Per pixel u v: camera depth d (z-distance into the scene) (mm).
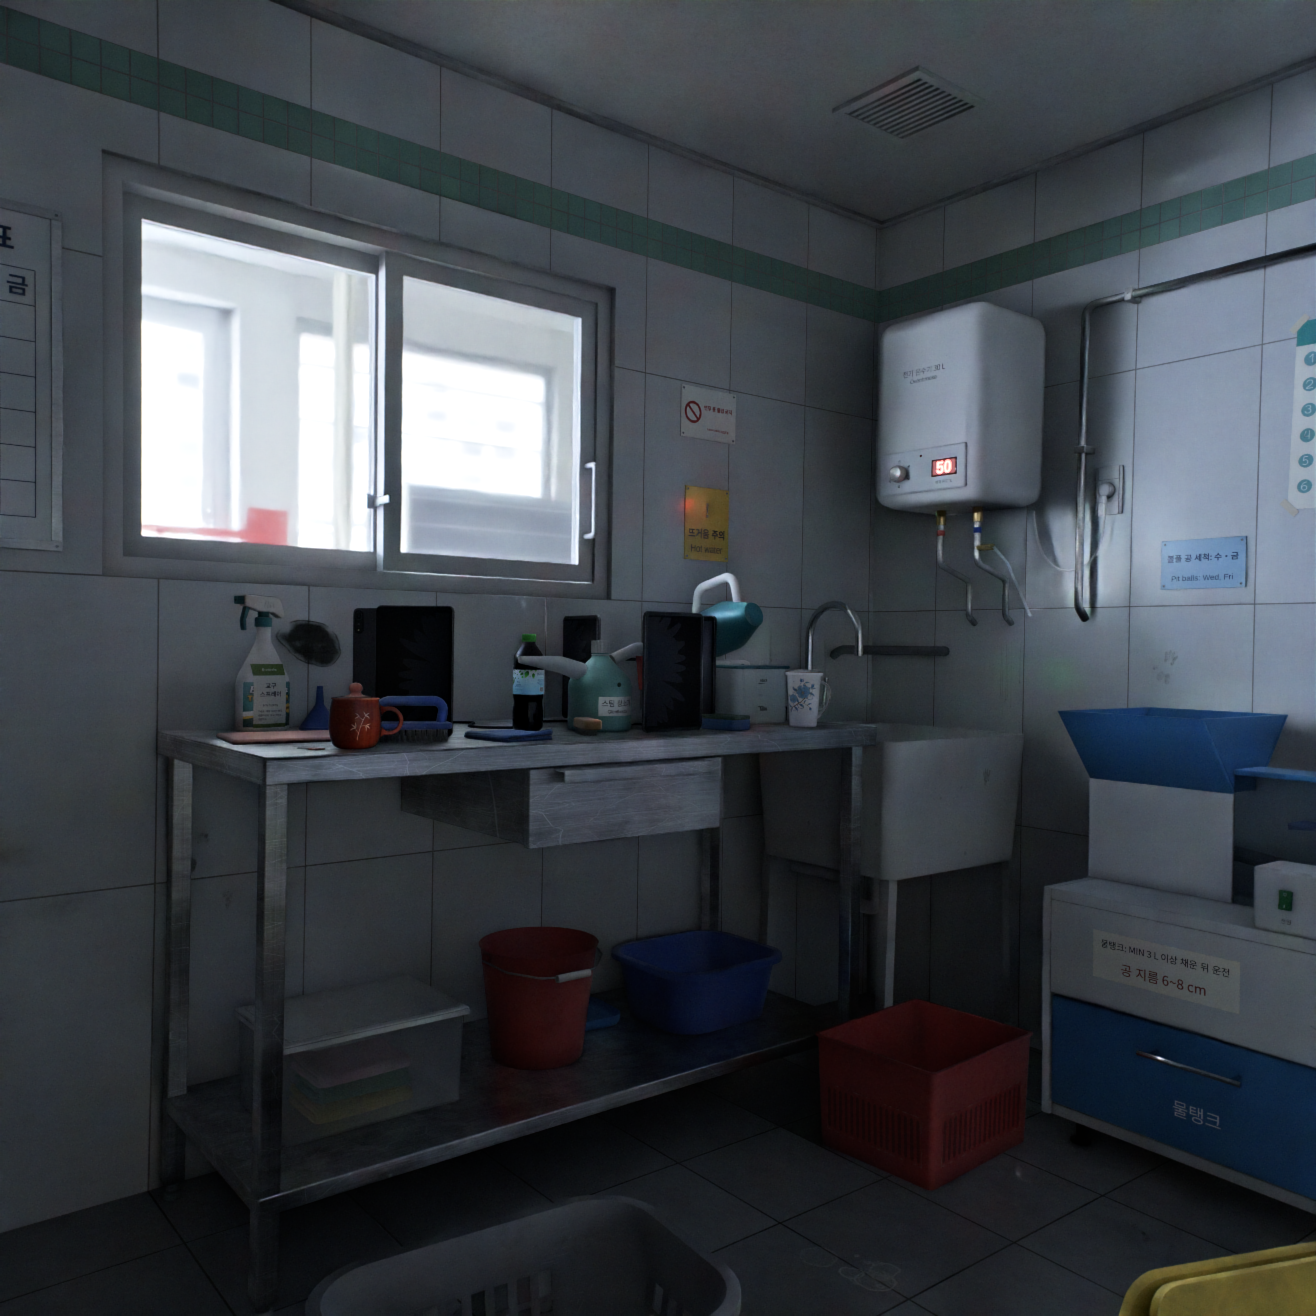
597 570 2891
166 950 2196
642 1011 2630
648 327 2954
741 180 3148
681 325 3024
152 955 2221
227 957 2310
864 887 3528
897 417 3038
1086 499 2965
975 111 2748
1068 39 2453
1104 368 2929
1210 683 2713
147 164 2206
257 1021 1798
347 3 2354
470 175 2621
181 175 2248
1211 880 2405
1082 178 2984
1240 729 2387
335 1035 2006
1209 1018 2229
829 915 3431
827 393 3381
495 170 2662
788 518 3290
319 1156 1936
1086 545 2964
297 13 2367
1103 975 2400
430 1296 1517
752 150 2995
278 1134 1804
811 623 3257
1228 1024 2201
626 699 2350
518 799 2089
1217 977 2216
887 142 2941
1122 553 2886
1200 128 2746
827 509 3392
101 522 2148
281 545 2432
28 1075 2094
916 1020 2711
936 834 2807
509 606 2707
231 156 2287
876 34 2435
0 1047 2065
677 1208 2175
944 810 2820
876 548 3518
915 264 3408
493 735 2076
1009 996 3047
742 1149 2431
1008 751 2971
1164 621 2800
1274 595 2602
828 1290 1912
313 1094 2079
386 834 2520
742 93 2694
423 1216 2134
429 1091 2216
